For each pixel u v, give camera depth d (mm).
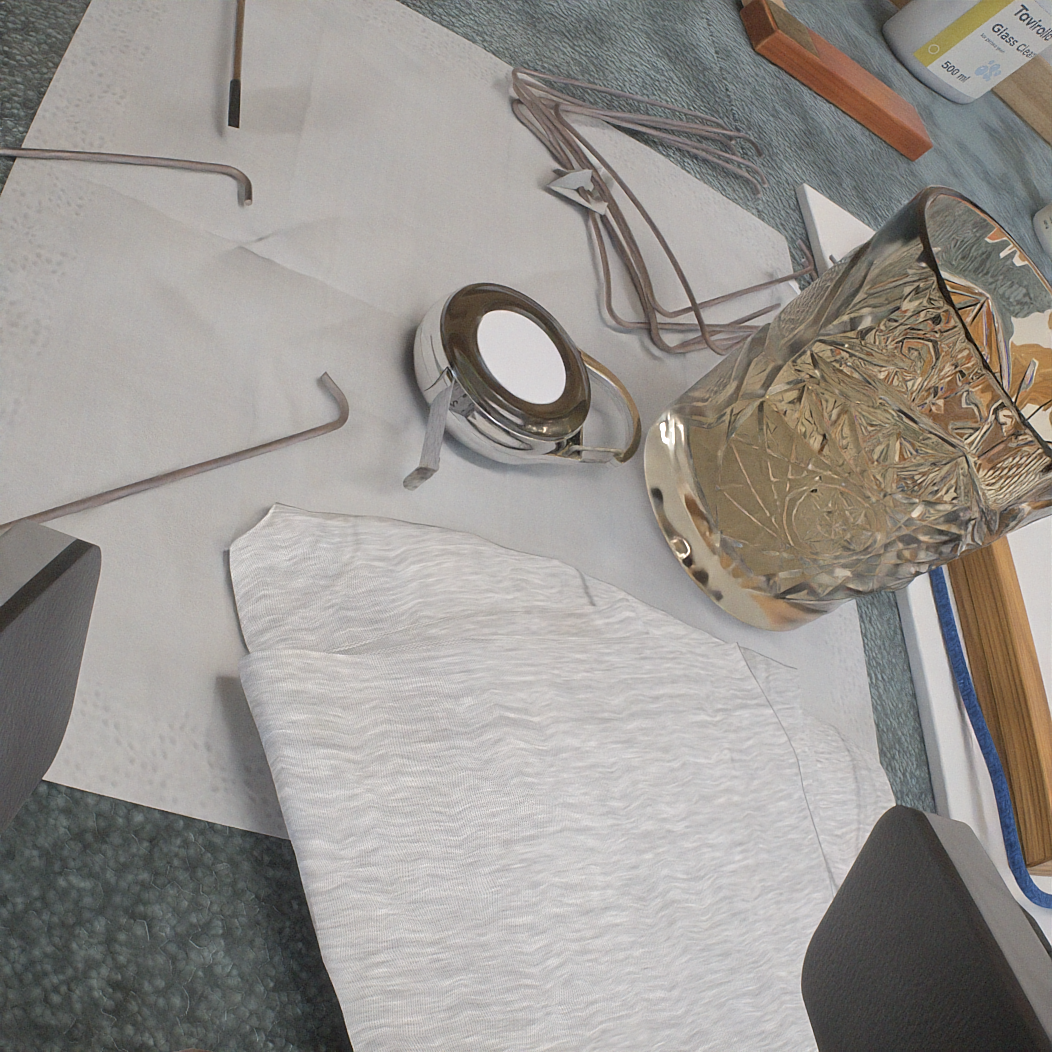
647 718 244
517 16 398
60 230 230
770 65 533
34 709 86
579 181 354
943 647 376
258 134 283
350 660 214
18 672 78
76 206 236
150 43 273
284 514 235
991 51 675
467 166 333
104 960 176
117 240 239
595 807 222
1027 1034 68
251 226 268
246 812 204
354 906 188
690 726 251
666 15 483
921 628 372
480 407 267
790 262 438
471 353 270
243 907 197
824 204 476
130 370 229
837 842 274
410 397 277
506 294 288
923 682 362
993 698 371
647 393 338
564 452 289
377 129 314
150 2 279
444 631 229
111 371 226
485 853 204
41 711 88
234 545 223
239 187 271
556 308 328
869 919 97
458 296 278
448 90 345
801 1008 234
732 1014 222
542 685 230
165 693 204
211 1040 181
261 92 290
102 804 188
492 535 274
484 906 199
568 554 287
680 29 485
